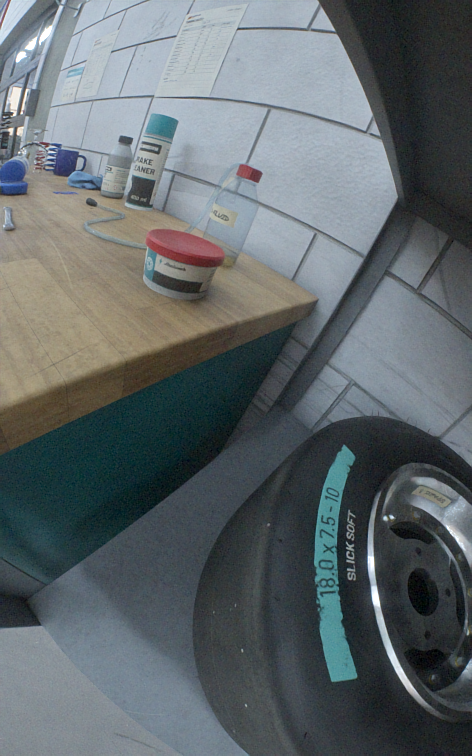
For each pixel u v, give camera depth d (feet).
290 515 0.581
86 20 1.626
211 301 0.940
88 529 1.158
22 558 0.785
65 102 2.387
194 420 1.338
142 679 0.551
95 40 1.701
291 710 0.256
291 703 0.266
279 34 0.958
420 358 1.313
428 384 1.323
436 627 0.545
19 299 0.581
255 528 0.618
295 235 1.515
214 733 0.444
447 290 1.117
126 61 1.636
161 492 1.789
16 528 0.655
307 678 0.296
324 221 1.383
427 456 0.937
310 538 0.526
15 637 1.382
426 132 0.451
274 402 1.831
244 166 1.022
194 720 0.473
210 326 0.806
